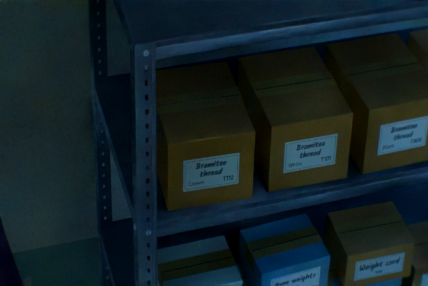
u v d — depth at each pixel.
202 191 1.989
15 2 2.198
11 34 2.231
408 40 2.239
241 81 2.135
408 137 2.080
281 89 2.058
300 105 2.020
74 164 2.437
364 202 2.592
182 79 2.076
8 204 2.434
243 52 2.431
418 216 2.557
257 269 2.171
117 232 2.489
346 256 2.202
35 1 2.212
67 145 2.406
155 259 2.010
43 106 2.339
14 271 2.452
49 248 2.529
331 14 1.868
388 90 2.066
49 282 2.578
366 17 1.894
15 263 2.467
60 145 2.401
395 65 2.133
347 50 2.171
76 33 2.278
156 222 1.968
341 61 2.139
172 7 1.870
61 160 2.421
